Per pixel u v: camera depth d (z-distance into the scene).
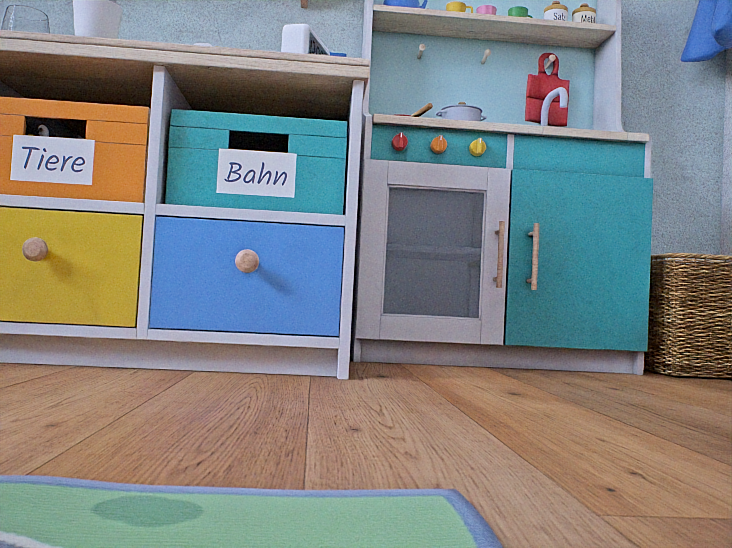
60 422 0.638
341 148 1.139
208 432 0.627
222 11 1.735
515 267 1.432
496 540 0.362
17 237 1.067
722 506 0.467
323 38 1.754
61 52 1.068
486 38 1.751
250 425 0.671
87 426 0.626
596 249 1.448
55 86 1.241
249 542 0.340
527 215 1.438
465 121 1.435
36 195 1.096
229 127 1.125
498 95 1.762
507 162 1.456
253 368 1.125
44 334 1.067
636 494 0.486
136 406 0.746
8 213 1.067
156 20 1.721
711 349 1.443
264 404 0.805
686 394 1.134
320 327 1.100
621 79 1.815
